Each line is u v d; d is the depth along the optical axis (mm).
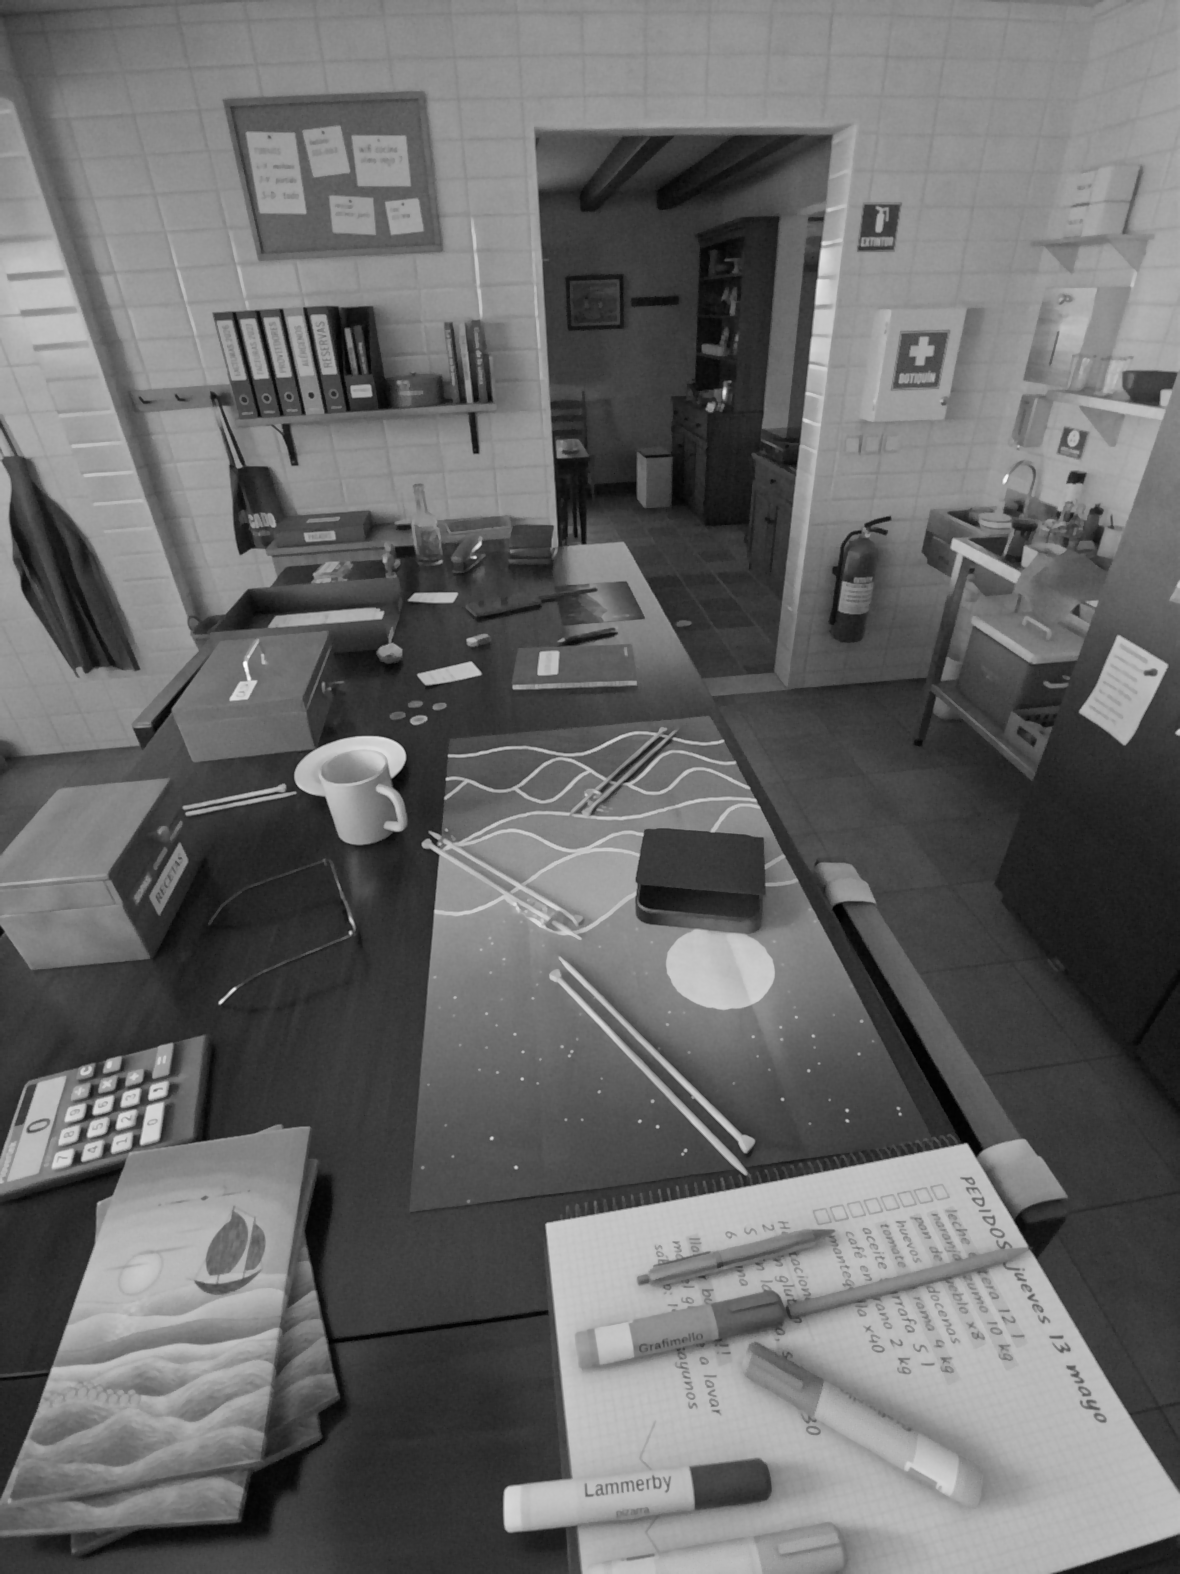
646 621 1429
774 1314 409
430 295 2484
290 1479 388
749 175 5382
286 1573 356
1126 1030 1709
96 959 711
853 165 2407
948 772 2895
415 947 723
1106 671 1671
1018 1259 438
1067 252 2450
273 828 898
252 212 2282
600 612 1476
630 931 730
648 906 728
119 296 2374
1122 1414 371
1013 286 2669
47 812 743
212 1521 356
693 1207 474
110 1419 380
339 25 2071
